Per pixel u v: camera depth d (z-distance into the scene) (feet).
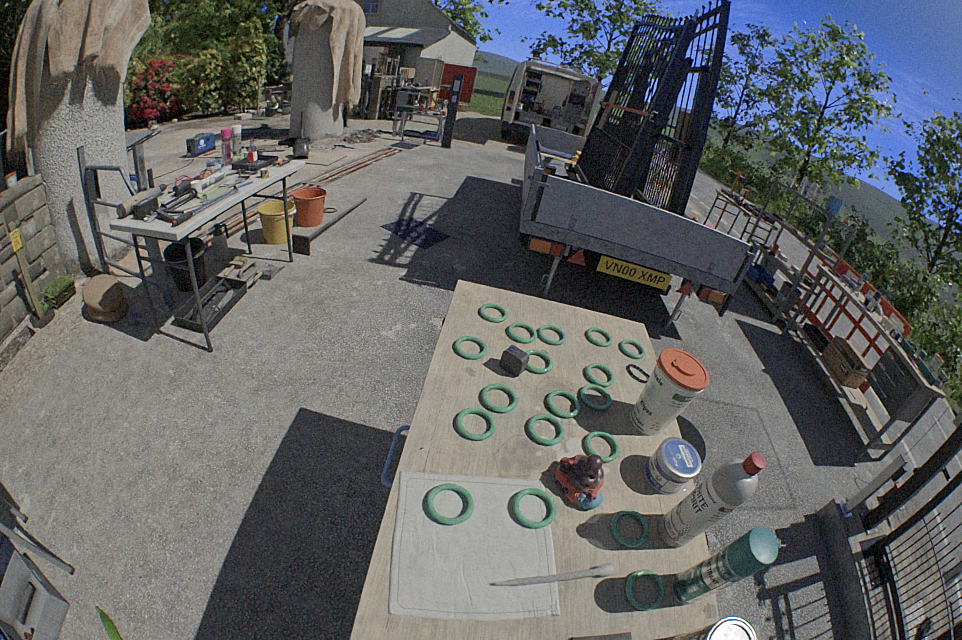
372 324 6.919
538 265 10.155
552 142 14.720
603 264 7.614
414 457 2.080
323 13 12.921
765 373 8.423
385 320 7.085
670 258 7.332
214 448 4.190
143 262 6.819
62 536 2.163
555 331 3.321
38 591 1.313
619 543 1.846
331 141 18.014
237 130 5.951
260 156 6.466
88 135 4.516
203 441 4.207
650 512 2.033
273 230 8.219
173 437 4.070
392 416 5.406
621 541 1.826
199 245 6.604
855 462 6.206
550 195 6.874
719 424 6.565
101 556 2.351
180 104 24.148
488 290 3.630
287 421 4.884
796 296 10.641
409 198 12.415
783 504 5.118
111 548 2.511
